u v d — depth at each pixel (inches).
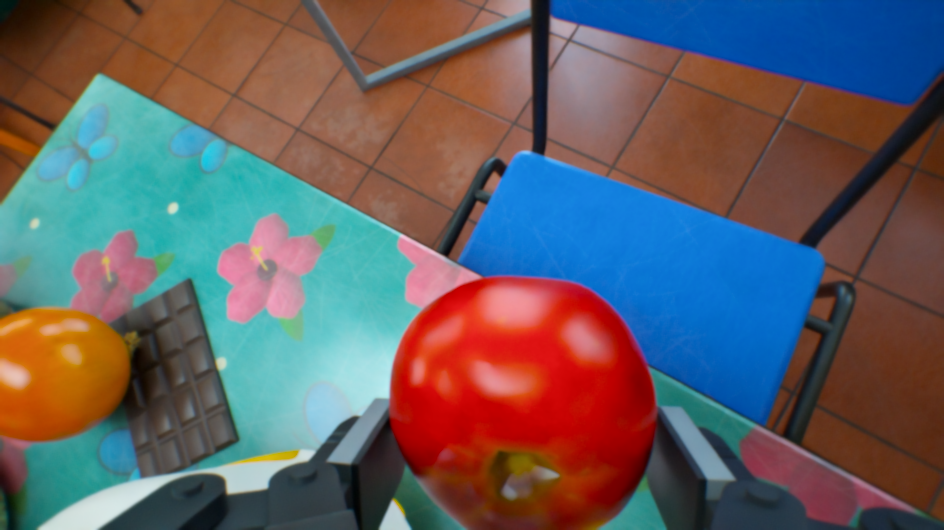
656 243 22.45
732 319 20.95
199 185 14.65
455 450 3.97
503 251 23.93
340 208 13.38
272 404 12.38
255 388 12.59
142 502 3.31
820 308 36.92
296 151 51.08
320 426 11.96
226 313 13.33
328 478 3.59
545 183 24.35
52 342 10.78
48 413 10.67
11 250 15.66
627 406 4.00
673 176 41.90
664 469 4.47
